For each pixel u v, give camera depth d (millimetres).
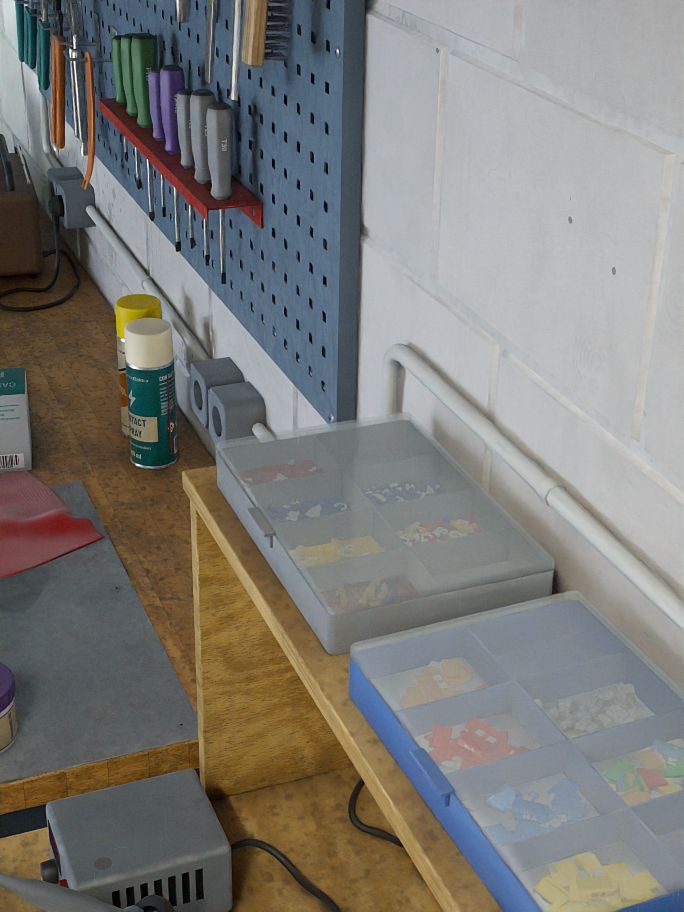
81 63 2179
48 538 1815
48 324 2436
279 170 1506
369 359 1415
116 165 2209
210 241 1791
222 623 1333
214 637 1337
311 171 1417
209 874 1252
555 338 1060
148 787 1314
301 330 1521
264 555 1140
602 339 998
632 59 911
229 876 1262
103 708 1517
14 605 1685
